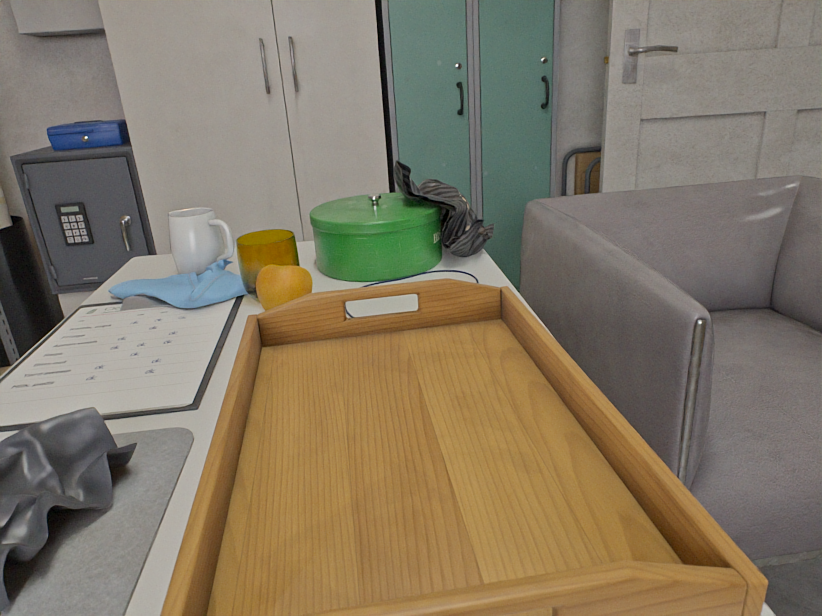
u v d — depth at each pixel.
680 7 1.738
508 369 0.559
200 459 0.473
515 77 2.044
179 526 0.403
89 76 2.350
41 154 2.063
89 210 2.150
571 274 1.070
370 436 0.472
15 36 2.273
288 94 1.985
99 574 0.364
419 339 0.633
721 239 1.266
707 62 1.778
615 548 0.349
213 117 1.986
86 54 2.321
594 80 2.566
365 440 0.467
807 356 1.043
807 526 0.861
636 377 0.859
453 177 2.147
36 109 2.372
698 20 1.749
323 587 0.336
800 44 1.752
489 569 0.341
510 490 0.402
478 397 0.516
